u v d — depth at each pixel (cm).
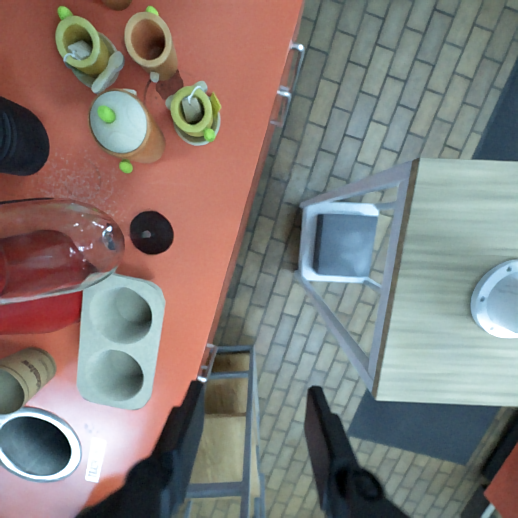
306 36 102.5
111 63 28.5
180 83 30.4
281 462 152.6
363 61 104.4
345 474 8.4
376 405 142.3
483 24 101.2
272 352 135.6
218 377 110.0
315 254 104.6
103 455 43.5
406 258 33.0
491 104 107.7
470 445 148.1
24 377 33.9
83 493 45.5
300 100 107.8
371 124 109.8
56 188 33.4
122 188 33.3
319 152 112.5
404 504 159.6
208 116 27.9
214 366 130.5
